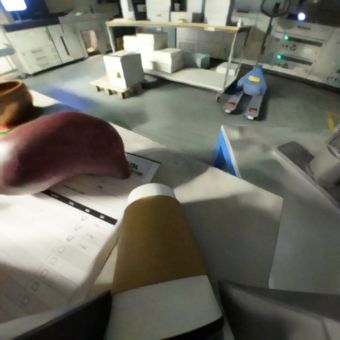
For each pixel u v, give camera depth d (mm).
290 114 1950
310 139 359
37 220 145
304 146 340
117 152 157
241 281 114
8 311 97
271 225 144
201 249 131
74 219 146
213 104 2071
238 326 60
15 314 96
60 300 104
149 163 196
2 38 2514
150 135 1597
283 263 185
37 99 334
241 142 345
